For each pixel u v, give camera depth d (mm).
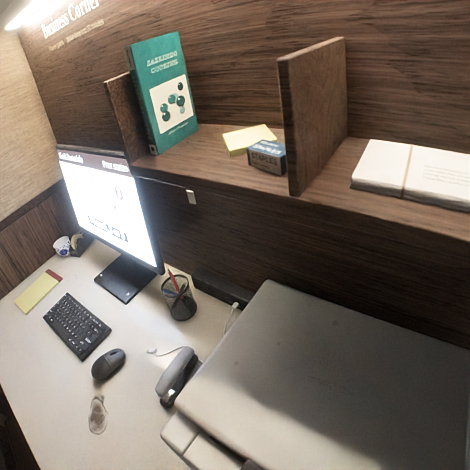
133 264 1035
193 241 878
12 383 743
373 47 356
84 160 850
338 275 609
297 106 289
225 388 471
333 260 597
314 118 329
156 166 482
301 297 592
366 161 348
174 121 532
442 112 343
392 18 322
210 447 424
